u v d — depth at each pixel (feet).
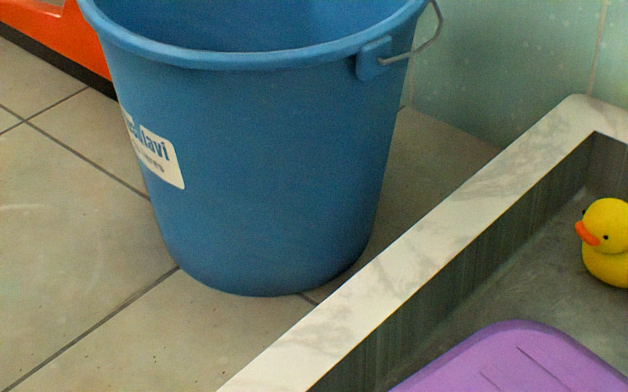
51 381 2.663
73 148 3.498
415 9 2.429
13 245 3.101
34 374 2.684
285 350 2.286
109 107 3.697
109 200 3.264
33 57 3.996
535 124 2.965
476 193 2.717
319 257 2.821
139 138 2.673
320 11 3.104
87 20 2.469
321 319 2.360
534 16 3.086
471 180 2.762
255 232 2.694
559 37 3.058
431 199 3.224
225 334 2.781
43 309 2.877
